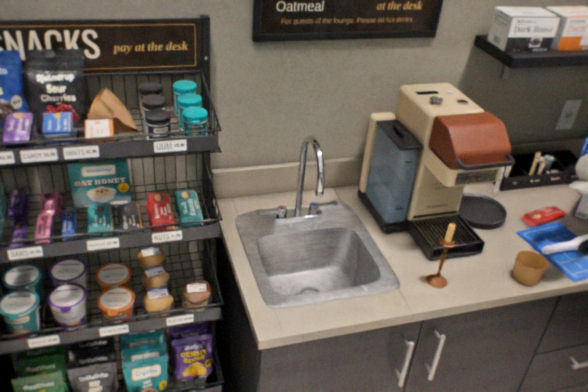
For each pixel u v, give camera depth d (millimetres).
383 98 1834
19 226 1432
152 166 1723
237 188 1832
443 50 1804
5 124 1291
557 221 1882
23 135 1265
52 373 1581
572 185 1488
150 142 1306
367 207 1835
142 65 1493
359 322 1435
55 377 1594
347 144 1890
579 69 2010
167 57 1501
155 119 1313
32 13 1402
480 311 1591
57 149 1251
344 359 1527
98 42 1429
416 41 1758
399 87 1830
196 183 1800
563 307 1703
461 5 1737
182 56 1511
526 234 1802
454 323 1585
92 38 1420
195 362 1776
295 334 1386
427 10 1700
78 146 1261
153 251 1730
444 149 1520
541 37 1692
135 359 1697
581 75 2027
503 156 1525
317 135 1836
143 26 1440
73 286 1537
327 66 1714
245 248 1634
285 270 1773
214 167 1788
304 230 1728
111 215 1469
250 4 1547
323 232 1752
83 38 1414
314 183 1912
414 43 1759
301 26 1612
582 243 1718
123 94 1578
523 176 2002
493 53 1734
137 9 1469
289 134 1804
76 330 1489
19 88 1353
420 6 1687
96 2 1431
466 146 1489
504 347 1727
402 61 1781
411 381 1678
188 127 1353
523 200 1973
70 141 1278
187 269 1793
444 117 1539
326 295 1501
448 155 1505
